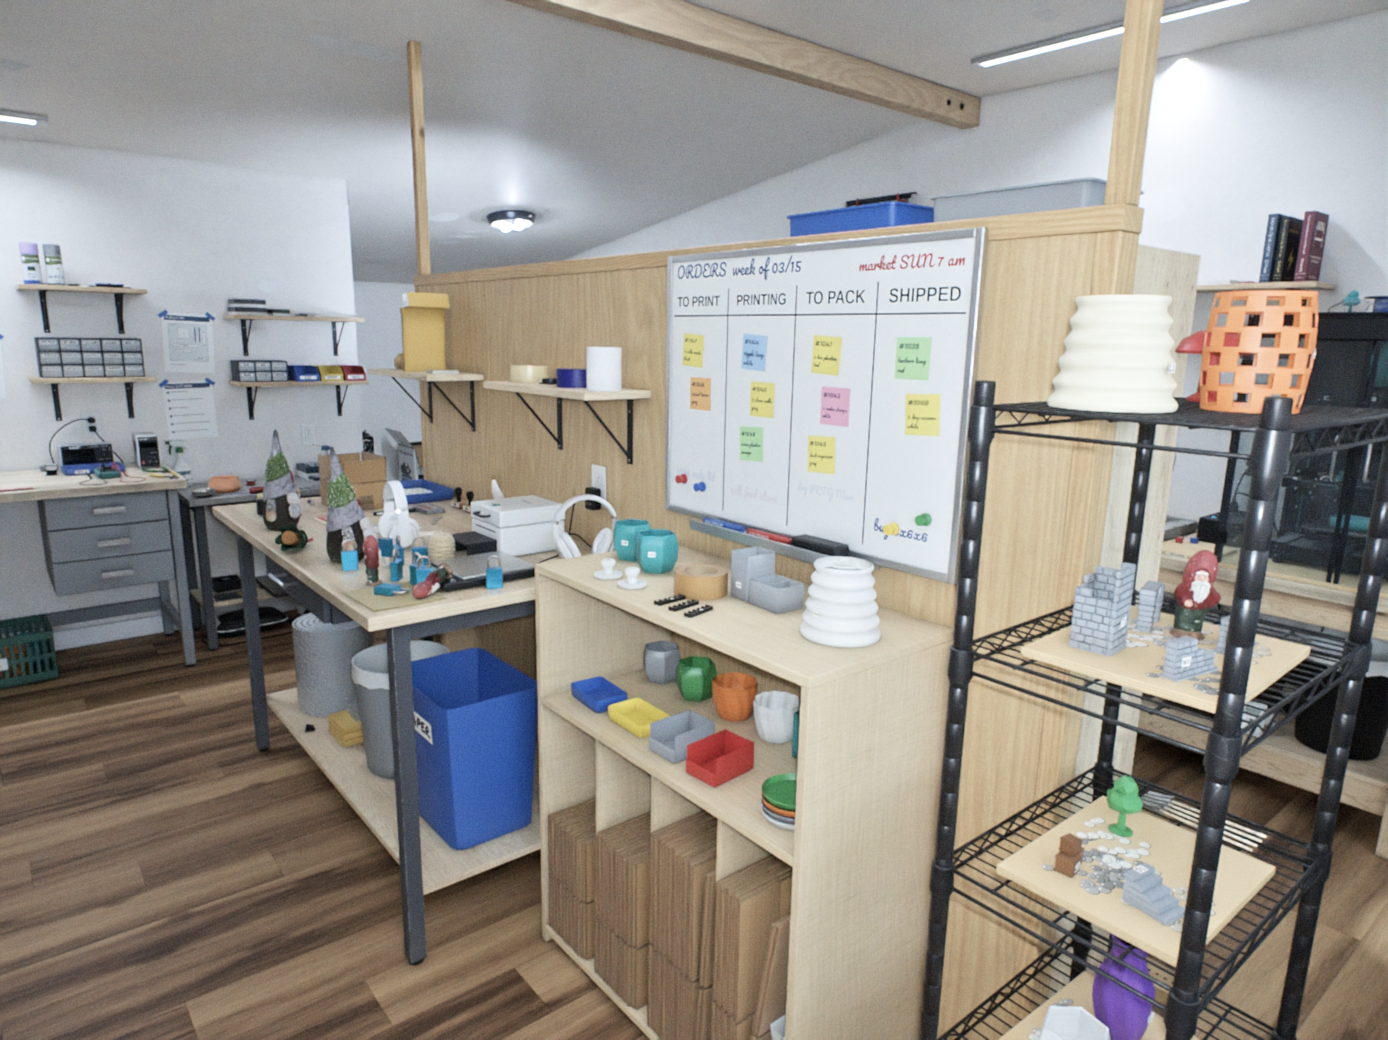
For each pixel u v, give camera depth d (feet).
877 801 5.042
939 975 4.053
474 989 6.679
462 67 10.953
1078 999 4.514
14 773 9.762
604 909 6.430
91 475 12.439
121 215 13.049
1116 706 4.808
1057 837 4.120
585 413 8.139
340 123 12.471
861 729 4.820
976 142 13.351
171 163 13.324
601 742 6.136
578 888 6.708
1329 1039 6.353
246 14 9.297
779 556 6.363
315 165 14.145
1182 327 4.939
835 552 5.649
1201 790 9.884
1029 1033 4.285
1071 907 3.638
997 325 4.812
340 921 7.419
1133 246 4.347
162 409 13.818
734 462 6.560
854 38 10.733
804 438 5.978
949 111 12.776
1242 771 10.345
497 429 9.541
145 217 13.241
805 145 14.943
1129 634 3.838
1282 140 10.333
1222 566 9.263
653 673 7.014
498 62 10.887
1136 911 3.592
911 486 5.338
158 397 13.755
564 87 11.792
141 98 11.168
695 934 5.596
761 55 10.402
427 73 11.052
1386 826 8.578
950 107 12.775
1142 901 3.582
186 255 13.663
